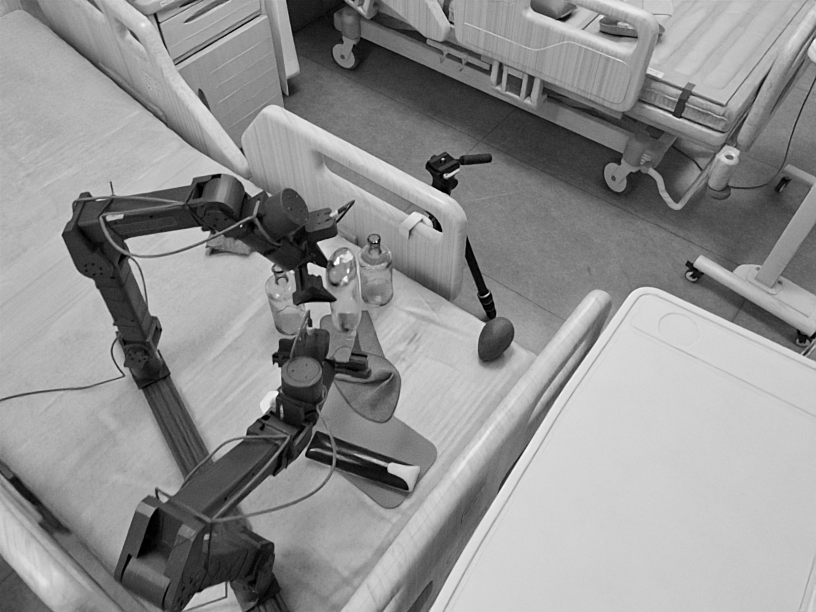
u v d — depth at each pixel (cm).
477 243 249.6
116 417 136.2
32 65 189.9
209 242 160.8
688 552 92.6
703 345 113.4
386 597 89.7
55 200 171.5
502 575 90.8
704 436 103.2
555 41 213.4
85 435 133.8
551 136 287.0
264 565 104.3
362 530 122.2
